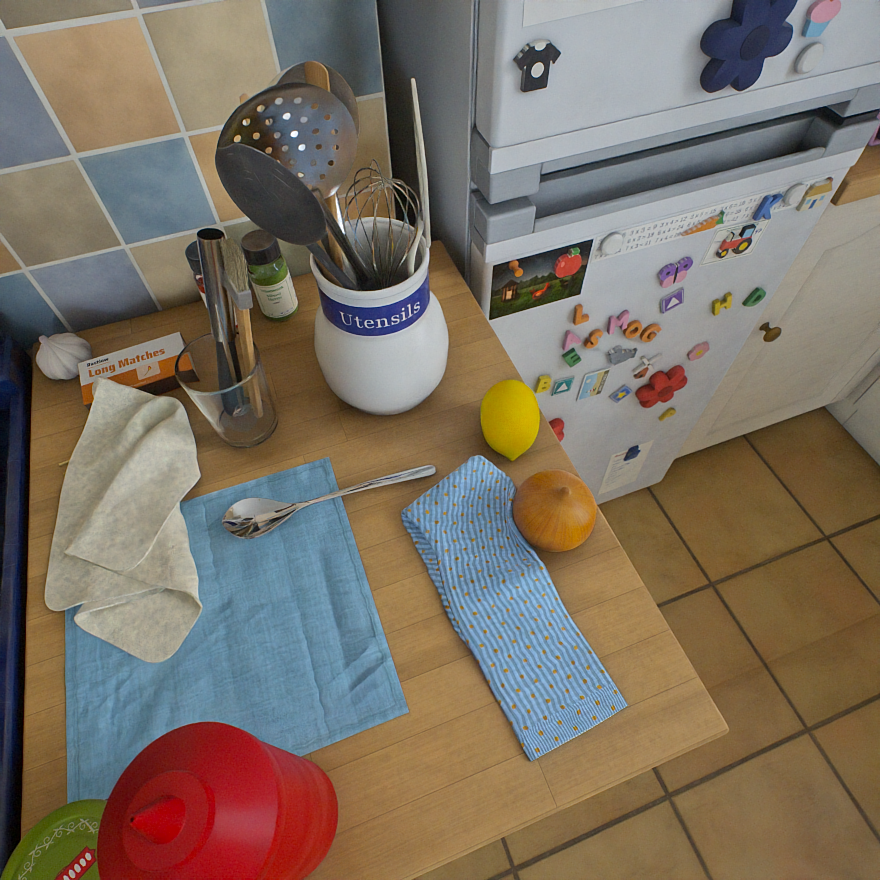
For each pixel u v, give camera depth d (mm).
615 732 444
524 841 1147
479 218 674
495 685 459
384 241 549
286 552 529
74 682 469
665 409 1193
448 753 438
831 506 1540
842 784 1192
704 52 572
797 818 1160
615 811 1171
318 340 556
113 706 459
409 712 454
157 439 565
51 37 476
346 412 617
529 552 509
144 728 450
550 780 427
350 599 504
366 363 534
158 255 655
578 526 487
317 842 356
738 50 573
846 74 669
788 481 1584
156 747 273
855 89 691
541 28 507
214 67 532
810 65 629
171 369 626
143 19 489
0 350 635
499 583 486
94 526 531
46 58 485
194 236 653
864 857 1123
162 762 263
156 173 586
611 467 1330
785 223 847
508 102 550
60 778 433
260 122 378
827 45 628
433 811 417
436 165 762
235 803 254
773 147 772
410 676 469
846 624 1369
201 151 585
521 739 438
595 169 698
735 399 1330
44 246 604
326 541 534
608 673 467
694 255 831
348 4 530
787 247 896
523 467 576
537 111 568
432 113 716
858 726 1249
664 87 597
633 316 895
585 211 691
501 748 439
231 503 558
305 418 614
